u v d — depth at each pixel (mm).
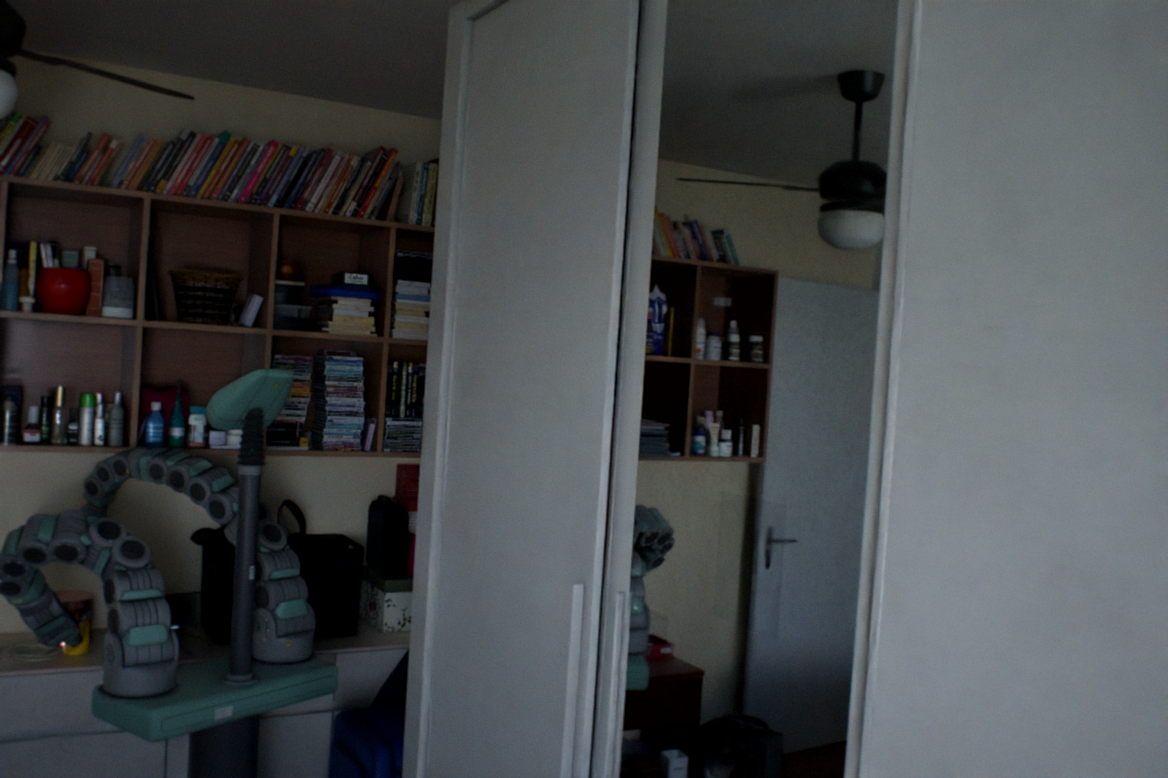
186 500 3587
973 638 1219
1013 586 1175
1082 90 1128
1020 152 1194
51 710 3015
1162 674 1020
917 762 1280
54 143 3139
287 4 2707
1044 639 1137
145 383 3502
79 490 3421
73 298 3099
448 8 2667
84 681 3055
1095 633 1085
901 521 1323
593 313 2008
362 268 3791
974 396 1235
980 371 1229
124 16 2883
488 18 2499
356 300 3522
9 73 1964
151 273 3251
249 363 3555
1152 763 1023
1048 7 1168
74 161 3160
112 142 3181
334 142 3778
